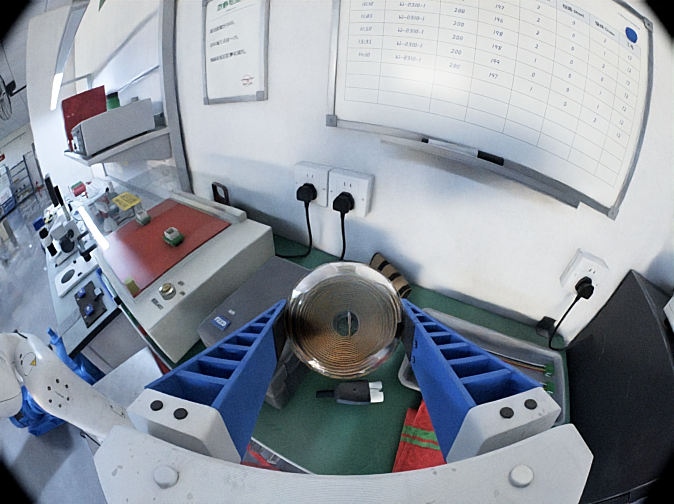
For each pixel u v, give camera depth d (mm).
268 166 582
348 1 276
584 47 138
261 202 666
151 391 54
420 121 363
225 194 594
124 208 352
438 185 421
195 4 361
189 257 427
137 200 376
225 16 362
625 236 245
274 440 286
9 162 2613
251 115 516
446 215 445
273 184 608
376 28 294
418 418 307
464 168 380
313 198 519
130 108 463
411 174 435
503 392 66
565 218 317
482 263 457
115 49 579
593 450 155
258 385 88
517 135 294
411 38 283
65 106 540
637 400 118
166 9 352
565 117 229
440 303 519
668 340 102
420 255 523
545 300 415
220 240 474
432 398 81
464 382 65
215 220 527
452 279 515
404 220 496
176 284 369
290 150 527
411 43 289
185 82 539
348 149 465
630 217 224
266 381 99
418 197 454
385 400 349
